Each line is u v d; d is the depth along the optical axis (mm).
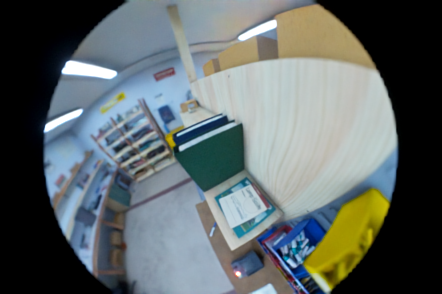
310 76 82
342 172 86
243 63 290
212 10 390
